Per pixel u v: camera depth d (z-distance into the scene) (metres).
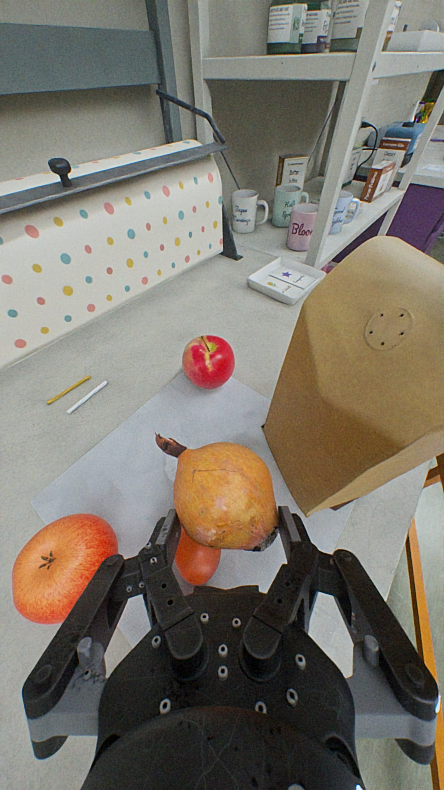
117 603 0.129
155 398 0.360
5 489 0.287
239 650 0.089
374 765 0.695
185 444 0.313
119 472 0.296
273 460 0.302
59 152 0.472
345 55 0.405
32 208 0.309
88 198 0.345
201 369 0.314
